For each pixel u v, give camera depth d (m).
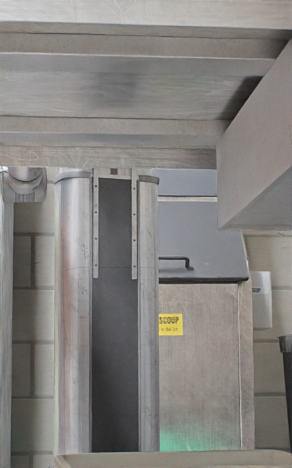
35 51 1.207
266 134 1.287
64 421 2.160
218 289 2.849
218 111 1.582
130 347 2.219
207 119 1.631
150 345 2.238
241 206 1.455
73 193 2.222
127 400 2.200
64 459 1.427
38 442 3.580
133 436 2.194
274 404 3.689
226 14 1.086
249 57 1.235
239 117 1.475
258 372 3.700
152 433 2.213
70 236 2.210
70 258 2.203
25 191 2.147
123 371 2.206
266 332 3.724
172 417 2.784
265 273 3.125
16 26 1.189
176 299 2.832
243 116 1.444
